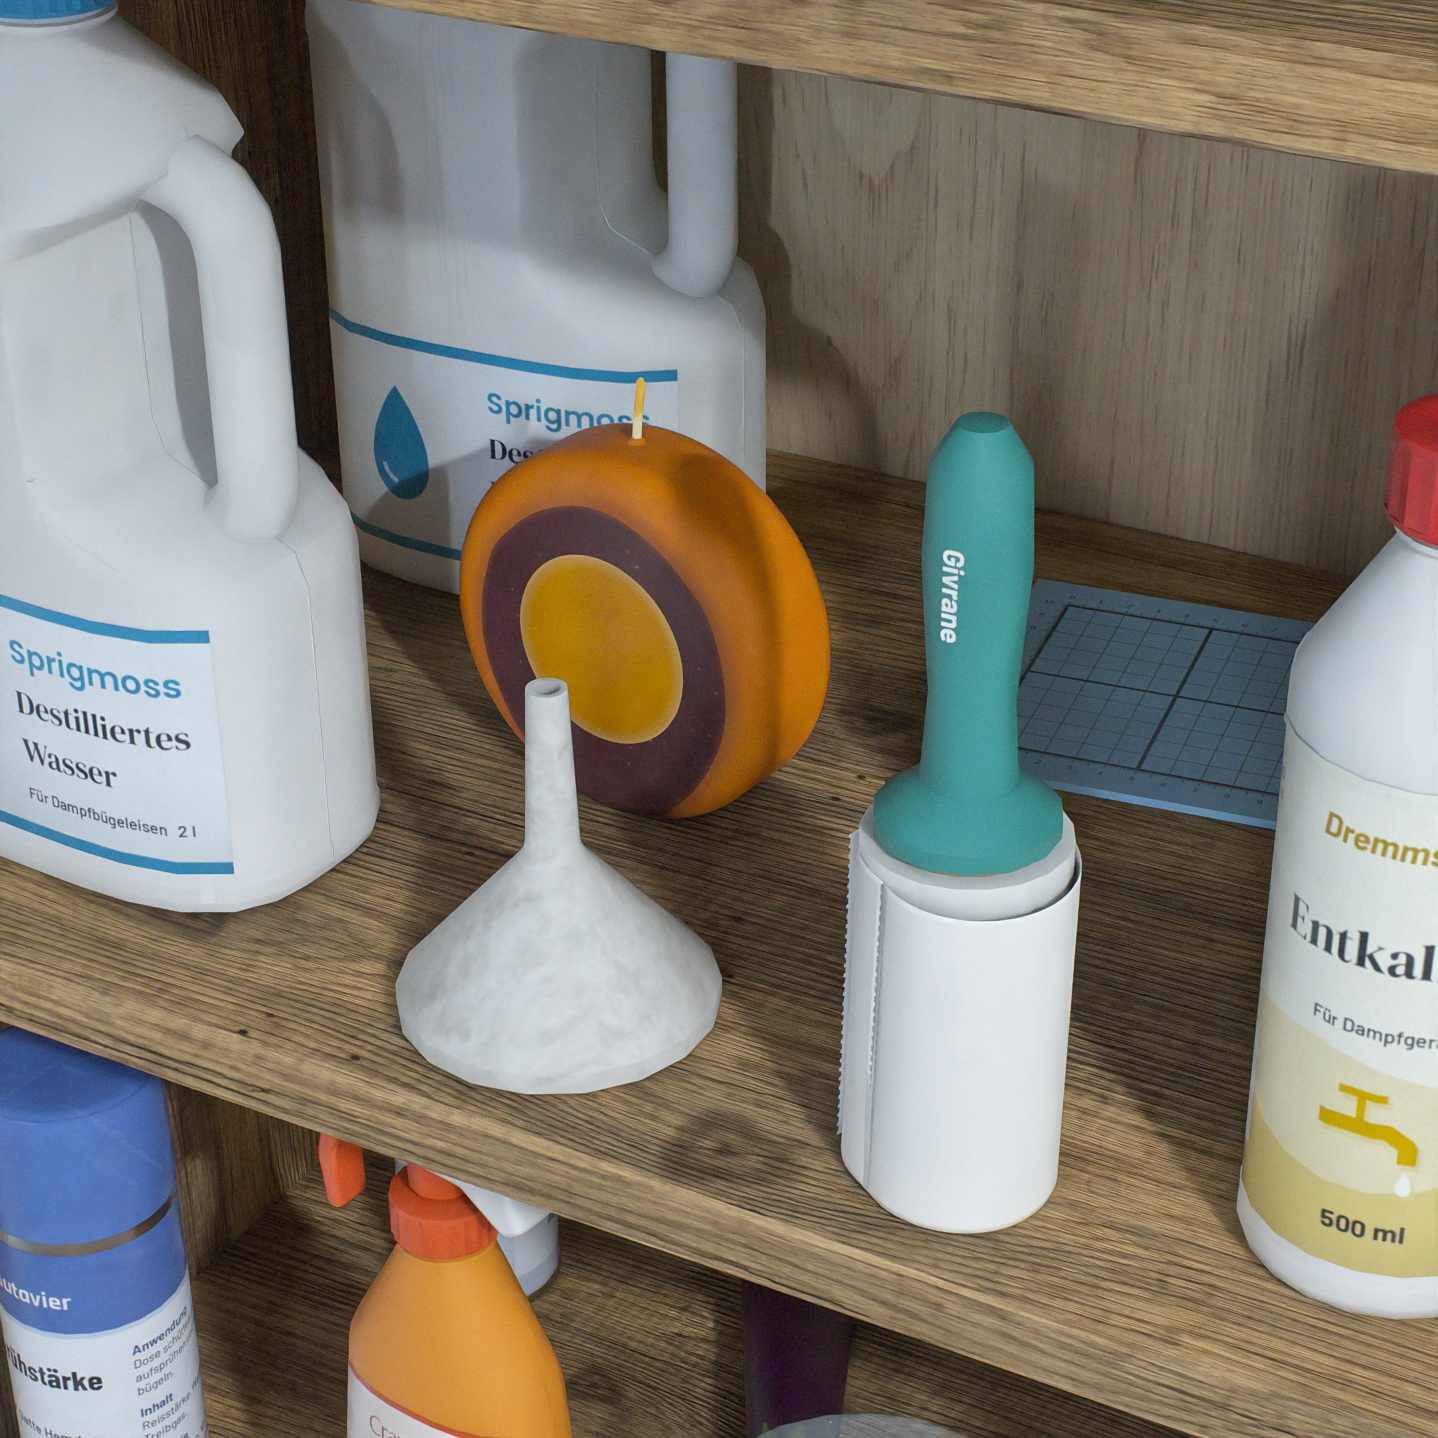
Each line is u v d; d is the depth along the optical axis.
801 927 0.883
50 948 0.876
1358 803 0.667
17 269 0.805
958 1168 0.751
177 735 0.857
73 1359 1.012
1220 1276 0.748
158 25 1.028
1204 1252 0.756
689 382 1.000
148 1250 1.004
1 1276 1.008
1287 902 0.699
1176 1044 0.832
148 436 0.862
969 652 0.697
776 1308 1.163
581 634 0.911
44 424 0.830
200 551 0.844
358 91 0.984
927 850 0.714
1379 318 1.026
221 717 0.855
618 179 1.026
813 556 1.090
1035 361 1.097
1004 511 0.679
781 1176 0.783
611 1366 1.193
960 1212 0.759
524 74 0.956
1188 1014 0.844
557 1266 1.239
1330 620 0.677
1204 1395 0.722
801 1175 0.784
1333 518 1.068
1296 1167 0.724
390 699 1.001
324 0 0.981
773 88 1.098
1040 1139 0.757
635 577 0.887
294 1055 0.831
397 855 0.918
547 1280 1.229
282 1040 0.836
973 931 0.712
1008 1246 0.759
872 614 1.051
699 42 0.620
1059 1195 0.776
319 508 0.874
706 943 0.859
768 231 1.127
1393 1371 0.718
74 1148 0.969
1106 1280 0.747
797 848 0.920
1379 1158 0.707
